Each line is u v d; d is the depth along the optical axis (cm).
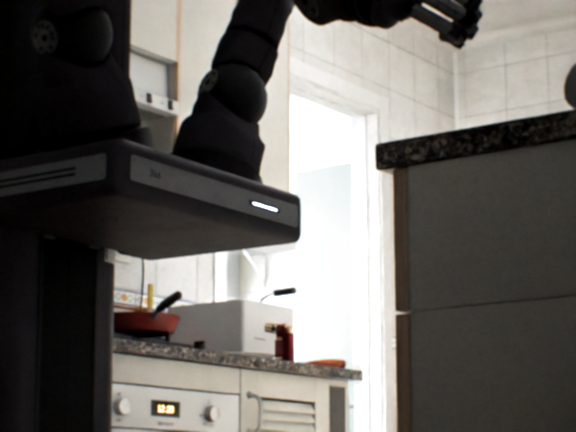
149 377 341.6
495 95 599.3
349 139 666.0
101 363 220.9
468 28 147.5
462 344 140.7
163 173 192.2
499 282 139.4
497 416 137.1
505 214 140.2
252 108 225.6
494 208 141.1
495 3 567.3
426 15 147.3
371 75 555.0
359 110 551.6
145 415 338.9
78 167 188.5
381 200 548.7
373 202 549.3
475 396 138.9
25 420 205.3
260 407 369.5
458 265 142.5
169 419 345.9
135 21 389.4
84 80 193.0
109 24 196.9
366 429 533.0
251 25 229.7
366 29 556.1
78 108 191.9
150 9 395.3
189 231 210.2
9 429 203.2
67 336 215.0
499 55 601.3
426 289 144.3
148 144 197.2
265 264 682.9
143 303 428.3
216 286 457.3
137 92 385.0
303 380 394.3
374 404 534.0
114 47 217.1
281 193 216.9
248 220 208.4
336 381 411.0
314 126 679.5
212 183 201.5
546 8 572.9
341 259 596.2
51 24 192.5
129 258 423.9
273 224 213.8
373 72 556.5
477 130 143.3
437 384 141.7
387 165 149.2
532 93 588.8
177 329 420.2
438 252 144.1
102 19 195.2
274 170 435.3
